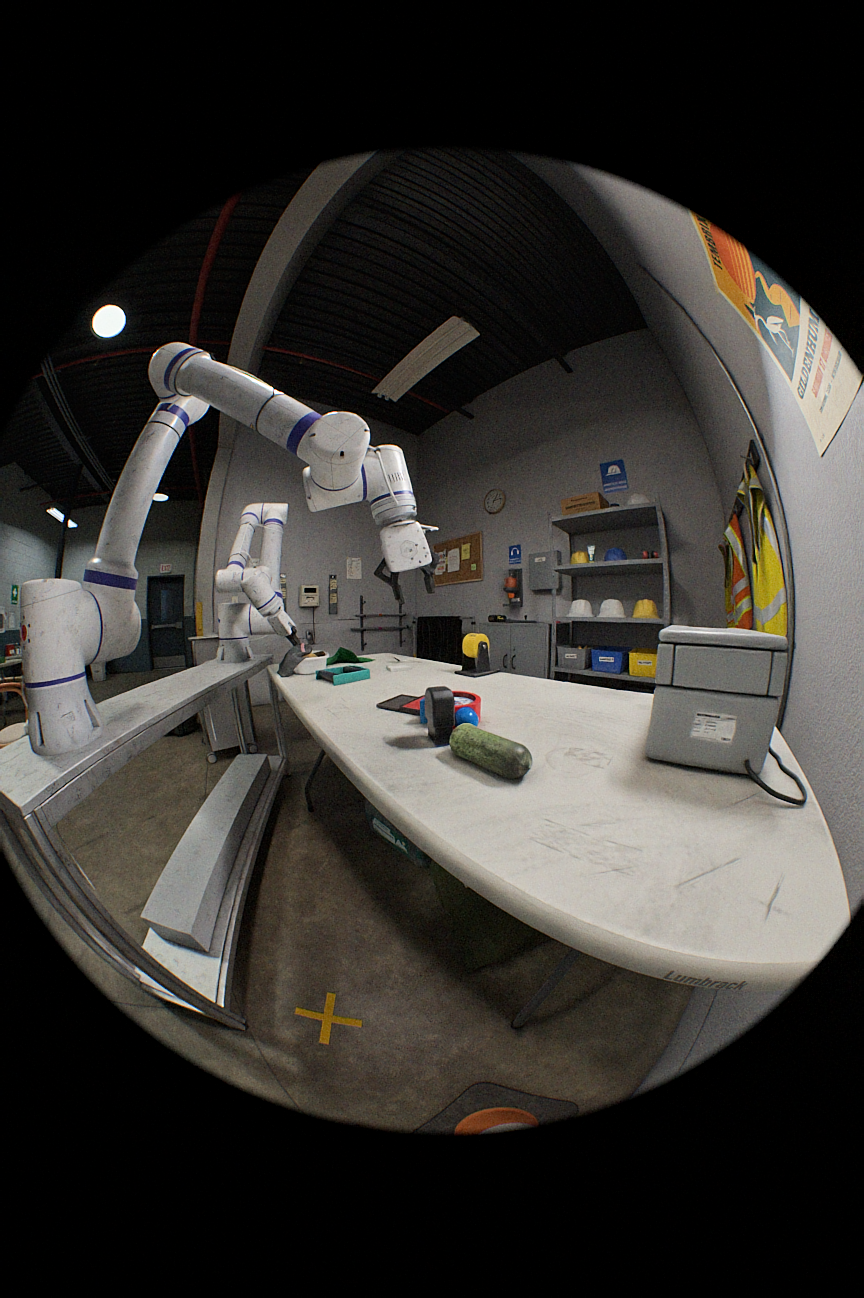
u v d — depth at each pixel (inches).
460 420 127.77
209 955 7.83
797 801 4.18
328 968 14.54
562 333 64.15
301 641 121.98
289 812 43.97
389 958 17.65
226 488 88.74
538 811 10.82
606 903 5.18
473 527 128.75
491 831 9.79
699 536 58.80
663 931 3.27
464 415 118.57
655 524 68.49
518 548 111.22
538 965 15.73
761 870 2.97
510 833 9.56
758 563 21.31
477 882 7.59
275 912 20.72
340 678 35.45
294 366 76.91
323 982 12.35
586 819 9.68
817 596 9.97
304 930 19.32
